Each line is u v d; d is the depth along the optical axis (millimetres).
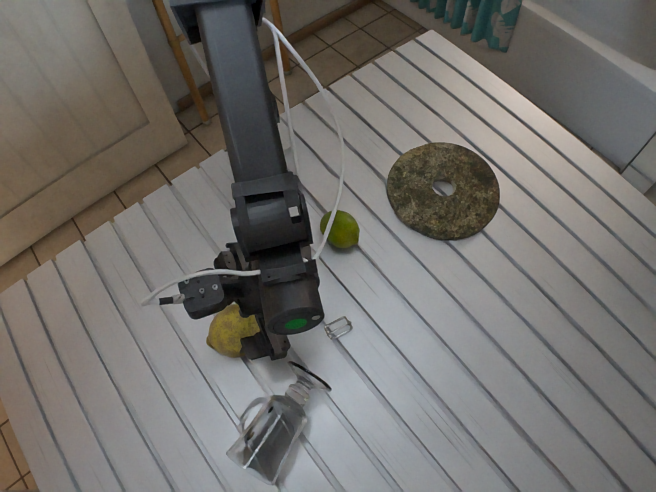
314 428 613
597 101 1616
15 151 1364
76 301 725
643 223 737
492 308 681
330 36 2155
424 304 689
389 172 788
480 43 1912
